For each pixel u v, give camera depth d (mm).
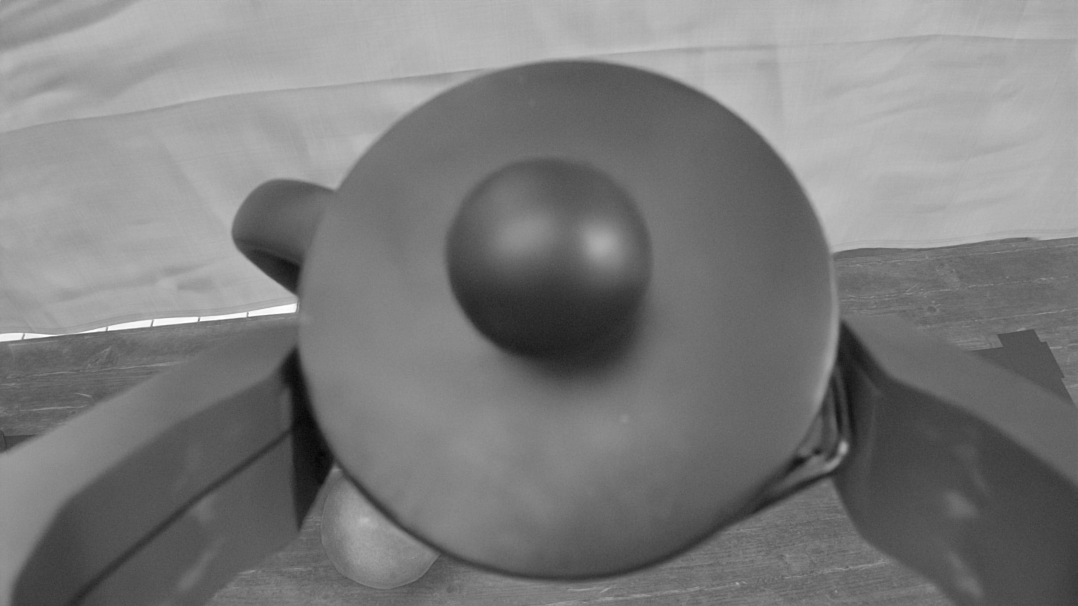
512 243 82
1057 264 578
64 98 435
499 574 96
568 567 95
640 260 87
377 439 103
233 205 513
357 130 471
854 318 115
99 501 79
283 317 588
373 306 109
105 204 502
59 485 76
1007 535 81
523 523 97
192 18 407
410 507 100
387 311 108
